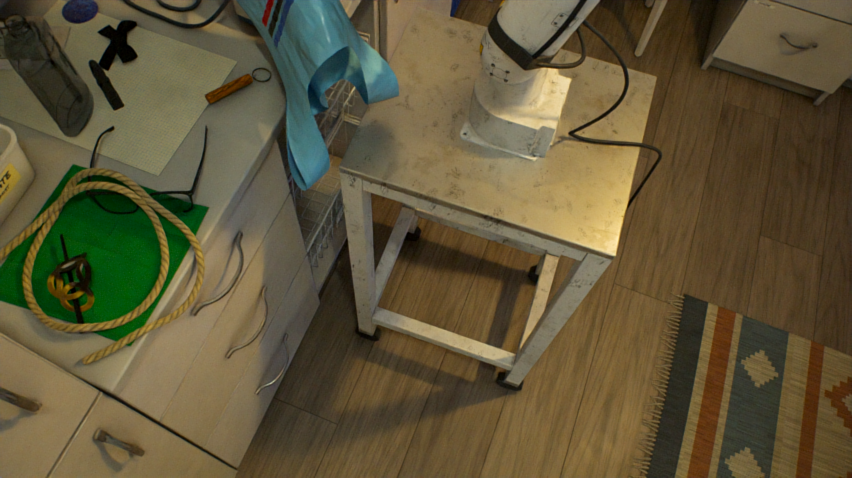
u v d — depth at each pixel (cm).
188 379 104.1
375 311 158.3
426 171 99.0
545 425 168.4
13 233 88.2
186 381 103.6
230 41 105.3
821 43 199.0
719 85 223.2
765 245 195.7
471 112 101.0
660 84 222.1
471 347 155.3
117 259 87.1
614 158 101.8
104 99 98.8
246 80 100.2
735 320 183.7
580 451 165.9
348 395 169.4
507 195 97.8
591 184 99.4
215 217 90.8
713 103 219.5
